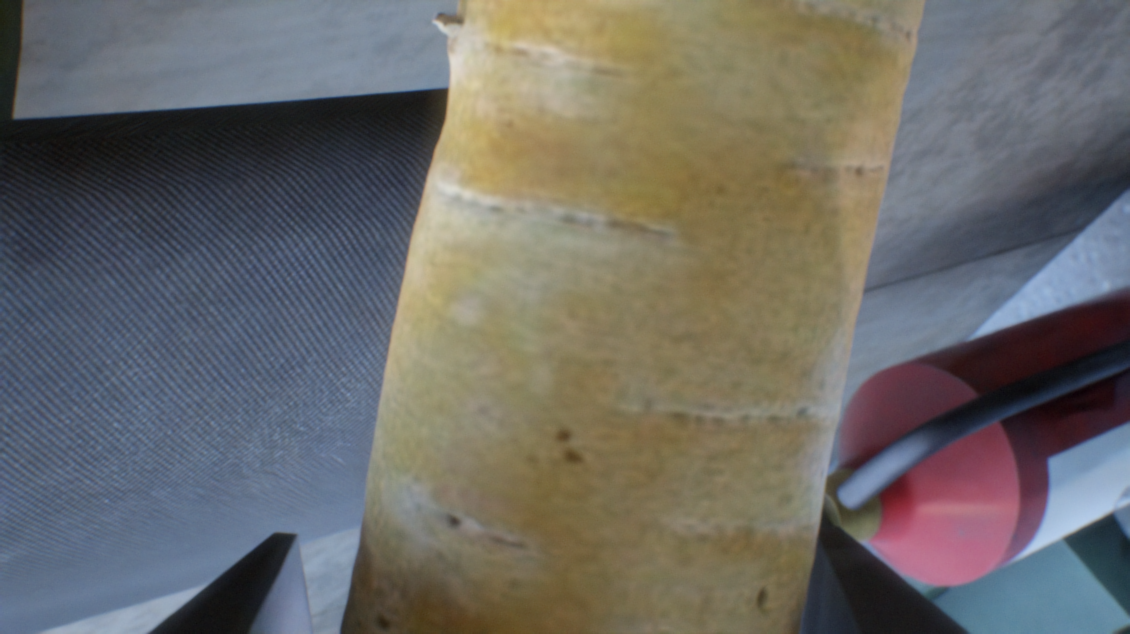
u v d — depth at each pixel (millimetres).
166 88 524
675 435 97
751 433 99
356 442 262
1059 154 1062
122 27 488
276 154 218
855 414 1005
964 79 868
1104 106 1028
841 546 111
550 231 96
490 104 99
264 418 245
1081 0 859
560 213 96
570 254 96
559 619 97
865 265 105
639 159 95
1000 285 1260
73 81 496
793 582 104
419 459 101
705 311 96
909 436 905
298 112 223
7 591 249
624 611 97
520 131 97
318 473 264
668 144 95
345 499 277
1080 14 875
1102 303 1099
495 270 98
